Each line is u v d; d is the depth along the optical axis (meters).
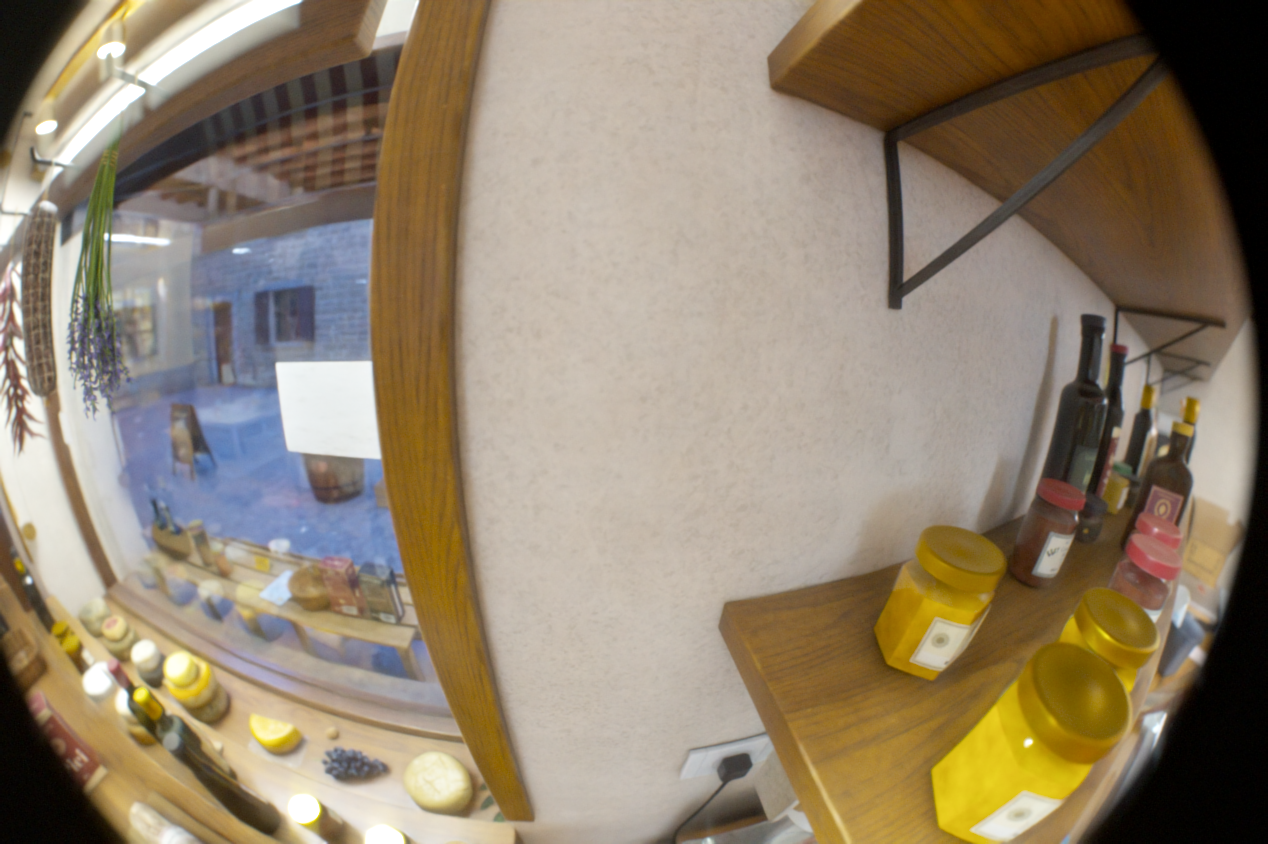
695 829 0.412
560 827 0.355
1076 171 0.092
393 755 0.531
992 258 0.205
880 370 0.214
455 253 0.172
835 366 0.210
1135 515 0.128
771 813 0.126
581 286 0.187
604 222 0.181
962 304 0.211
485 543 0.214
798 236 0.190
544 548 0.218
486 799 0.478
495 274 0.182
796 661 0.177
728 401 0.208
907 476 0.238
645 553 0.225
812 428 0.218
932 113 0.128
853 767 0.098
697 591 0.237
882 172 0.184
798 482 0.225
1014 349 0.228
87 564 0.407
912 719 0.112
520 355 0.192
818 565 0.245
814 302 0.200
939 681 0.129
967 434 0.239
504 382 0.194
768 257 0.192
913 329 0.211
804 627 0.205
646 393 0.203
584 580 0.226
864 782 0.087
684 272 0.190
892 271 0.194
